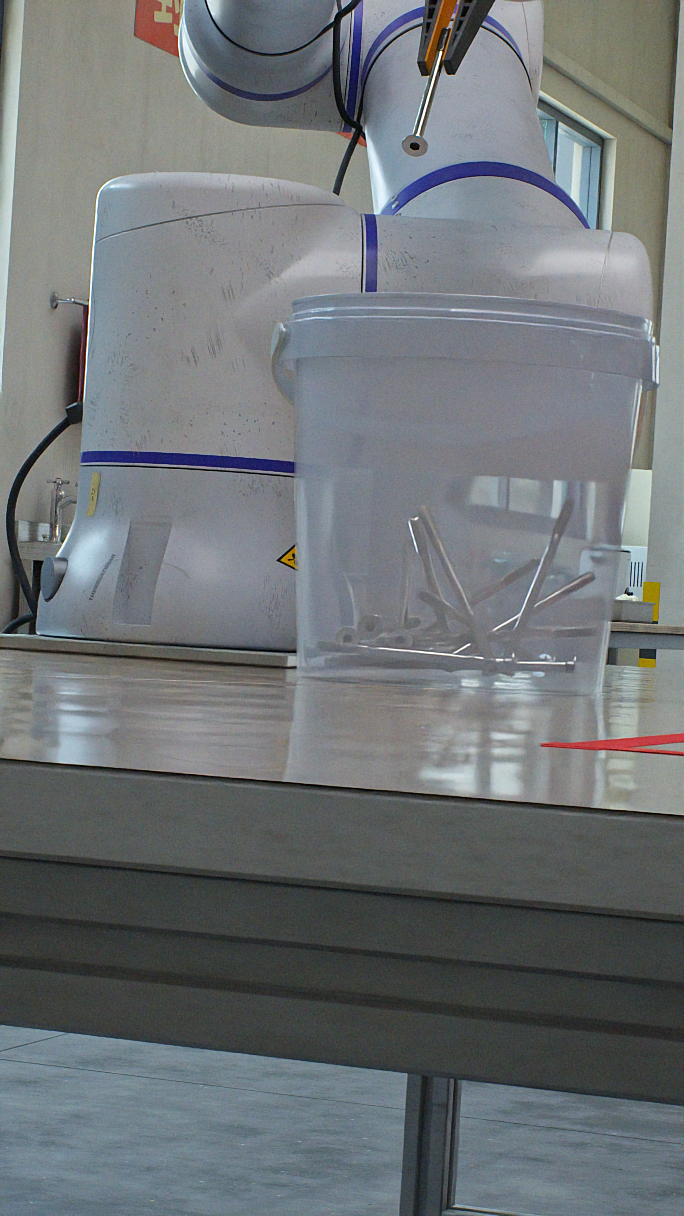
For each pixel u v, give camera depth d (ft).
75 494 27.717
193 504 5.740
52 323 27.066
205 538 5.728
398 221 5.916
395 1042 2.093
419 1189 8.470
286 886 2.125
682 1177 12.998
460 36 5.035
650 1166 13.214
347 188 33.908
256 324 5.748
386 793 2.069
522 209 6.054
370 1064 2.101
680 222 30.101
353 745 2.692
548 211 6.111
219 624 5.679
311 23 6.956
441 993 2.113
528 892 2.027
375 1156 13.055
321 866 2.081
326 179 33.276
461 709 3.857
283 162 32.055
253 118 7.724
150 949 2.193
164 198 5.765
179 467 5.745
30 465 6.105
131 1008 2.165
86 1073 14.817
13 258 26.273
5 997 2.201
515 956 2.064
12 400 26.410
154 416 5.761
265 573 5.733
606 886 2.008
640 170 45.654
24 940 2.229
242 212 5.746
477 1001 2.103
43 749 2.317
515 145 6.591
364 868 2.069
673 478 30.070
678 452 30.058
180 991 2.152
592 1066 2.043
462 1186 12.493
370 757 2.497
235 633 5.686
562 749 2.868
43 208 26.765
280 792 2.093
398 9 7.560
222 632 5.680
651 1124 14.322
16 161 26.221
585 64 42.552
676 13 47.053
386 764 2.402
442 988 2.113
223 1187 12.166
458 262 5.819
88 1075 14.760
